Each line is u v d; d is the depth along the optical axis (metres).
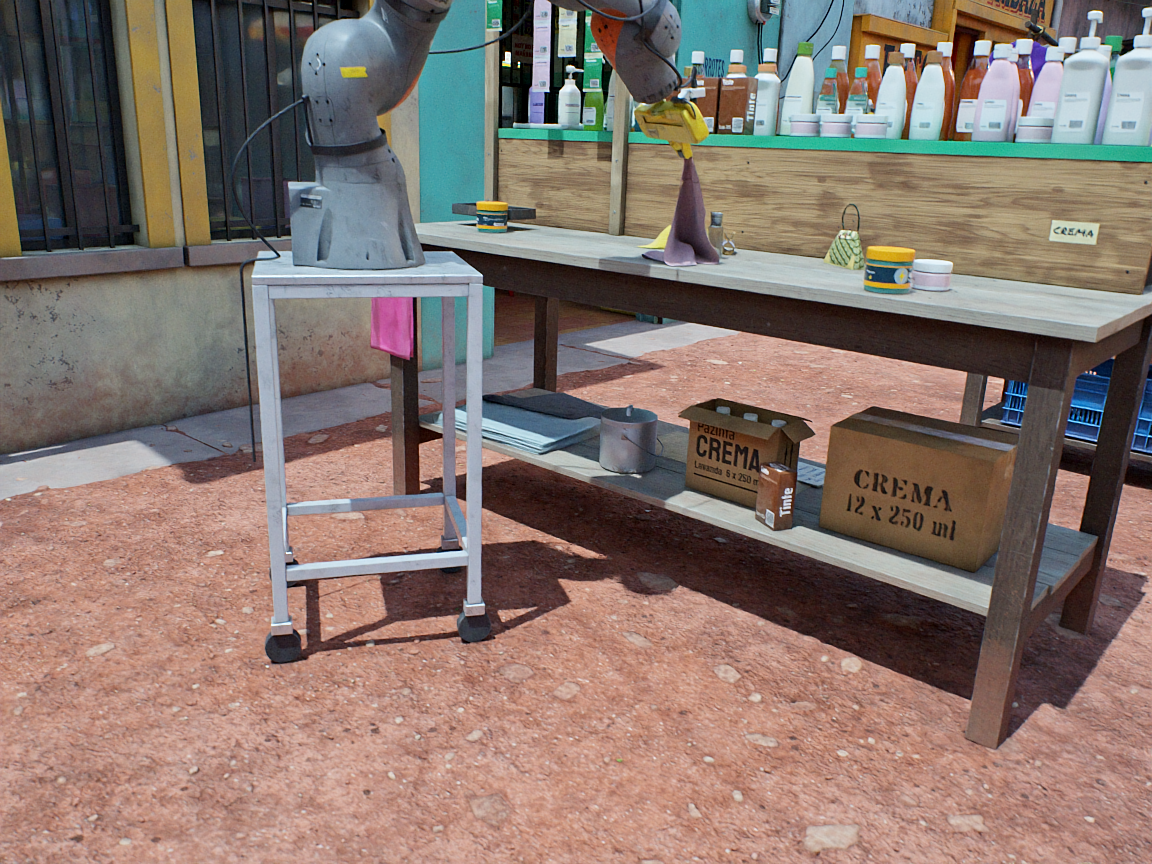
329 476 2.940
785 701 1.833
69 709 1.731
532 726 1.730
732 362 4.653
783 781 1.602
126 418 3.297
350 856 1.404
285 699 1.787
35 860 1.381
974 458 1.803
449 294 1.773
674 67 1.789
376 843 1.432
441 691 1.826
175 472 2.931
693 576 2.345
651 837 1.461
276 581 1.847
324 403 3.704
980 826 1.506
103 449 3.100
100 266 3.082
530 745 1.675
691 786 1.582
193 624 2.039
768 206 2.223
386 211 1.794
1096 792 1.603
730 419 2.116
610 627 2.085
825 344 1.780
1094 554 2.070
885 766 1.652
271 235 3.672
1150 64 1.694
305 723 1.716
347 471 2.988
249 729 1.689
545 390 3.078
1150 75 1.700
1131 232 1.744
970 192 1.917
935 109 2.060
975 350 1.599
